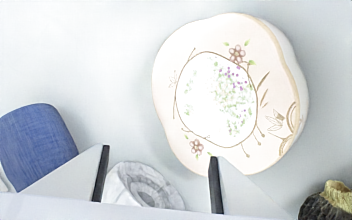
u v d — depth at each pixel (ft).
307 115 1.202
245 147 1.176
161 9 1.394
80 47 1.581
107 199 1.384
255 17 1.165
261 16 1.239
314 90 1.199
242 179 0.495
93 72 1.570
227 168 0.513
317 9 1.163
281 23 1.215
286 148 1.142
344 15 1.132
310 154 1.232
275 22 1.223
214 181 0.500
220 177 0.503
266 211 0.446
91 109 1.602
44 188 0.436
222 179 0.490
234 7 1.274
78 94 1.621
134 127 1.519
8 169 1.591
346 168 1.190
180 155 1.295
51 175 0.458
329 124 1.194
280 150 1.146
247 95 1.144
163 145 1.471
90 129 1.619
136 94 1.493
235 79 1.152
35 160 1.531
